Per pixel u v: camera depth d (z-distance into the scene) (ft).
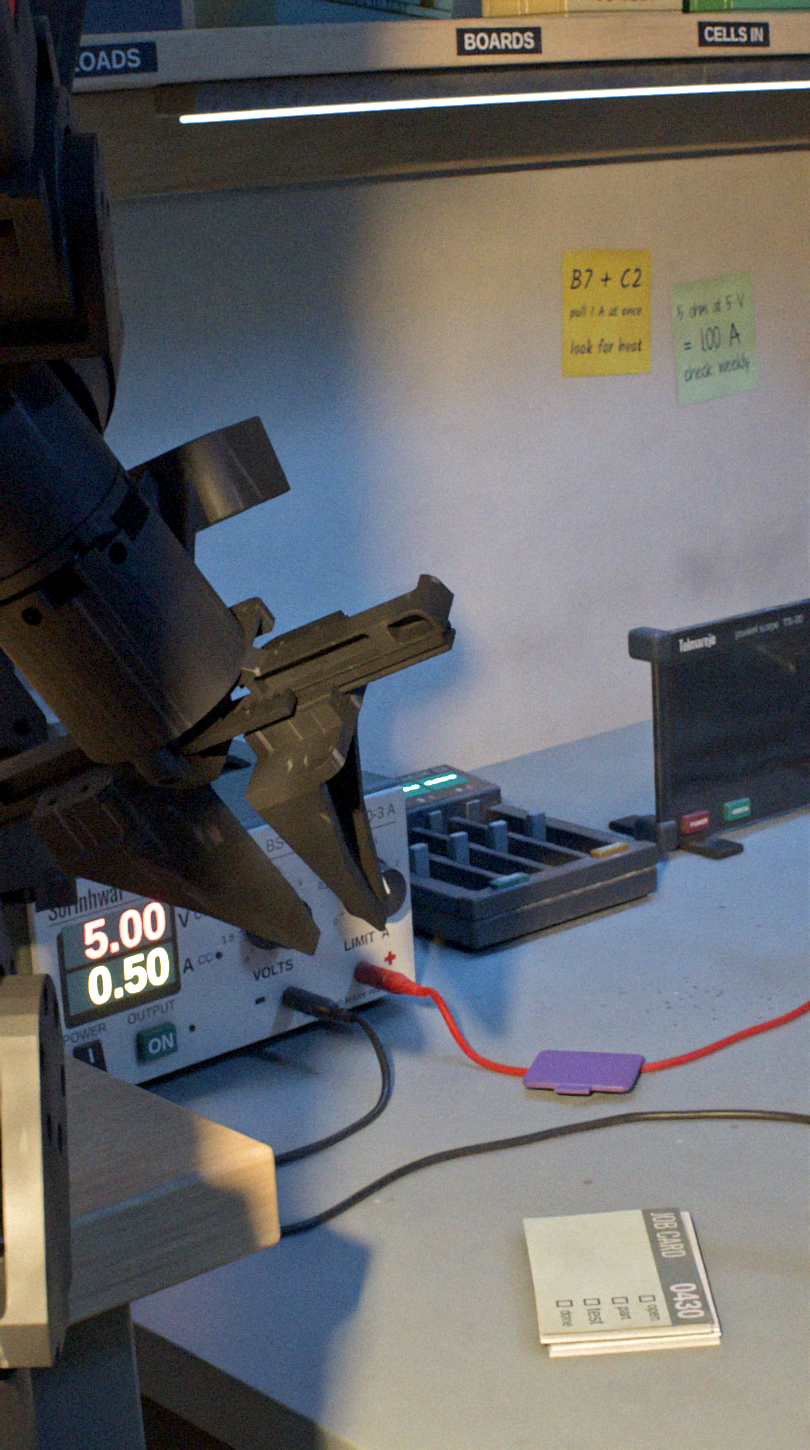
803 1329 2.683
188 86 3.374
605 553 5.218
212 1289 2.863
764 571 5.540
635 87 3.889
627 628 5.290
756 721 4.416
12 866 2.915
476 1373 2.638
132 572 2.277
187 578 2.331
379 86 3.566
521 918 3.956
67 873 2.443
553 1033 3.584
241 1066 3.527
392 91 3.582
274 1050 3.580
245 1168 2.245
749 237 5.365
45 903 2.949
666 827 4.314
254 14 3.733
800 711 4.479
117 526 2.346
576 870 4.014
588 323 5.094
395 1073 3.473
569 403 5.094
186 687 2.321
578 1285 2.774
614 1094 3.355
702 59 3.974
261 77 3.559
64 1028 3.306
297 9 3.713
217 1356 2.705
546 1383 2.608
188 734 2.394
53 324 2.209
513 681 5.102
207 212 4.466
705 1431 2.488
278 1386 2.633
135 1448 2.378
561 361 5.064
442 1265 2.893
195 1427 2.796
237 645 2.368
